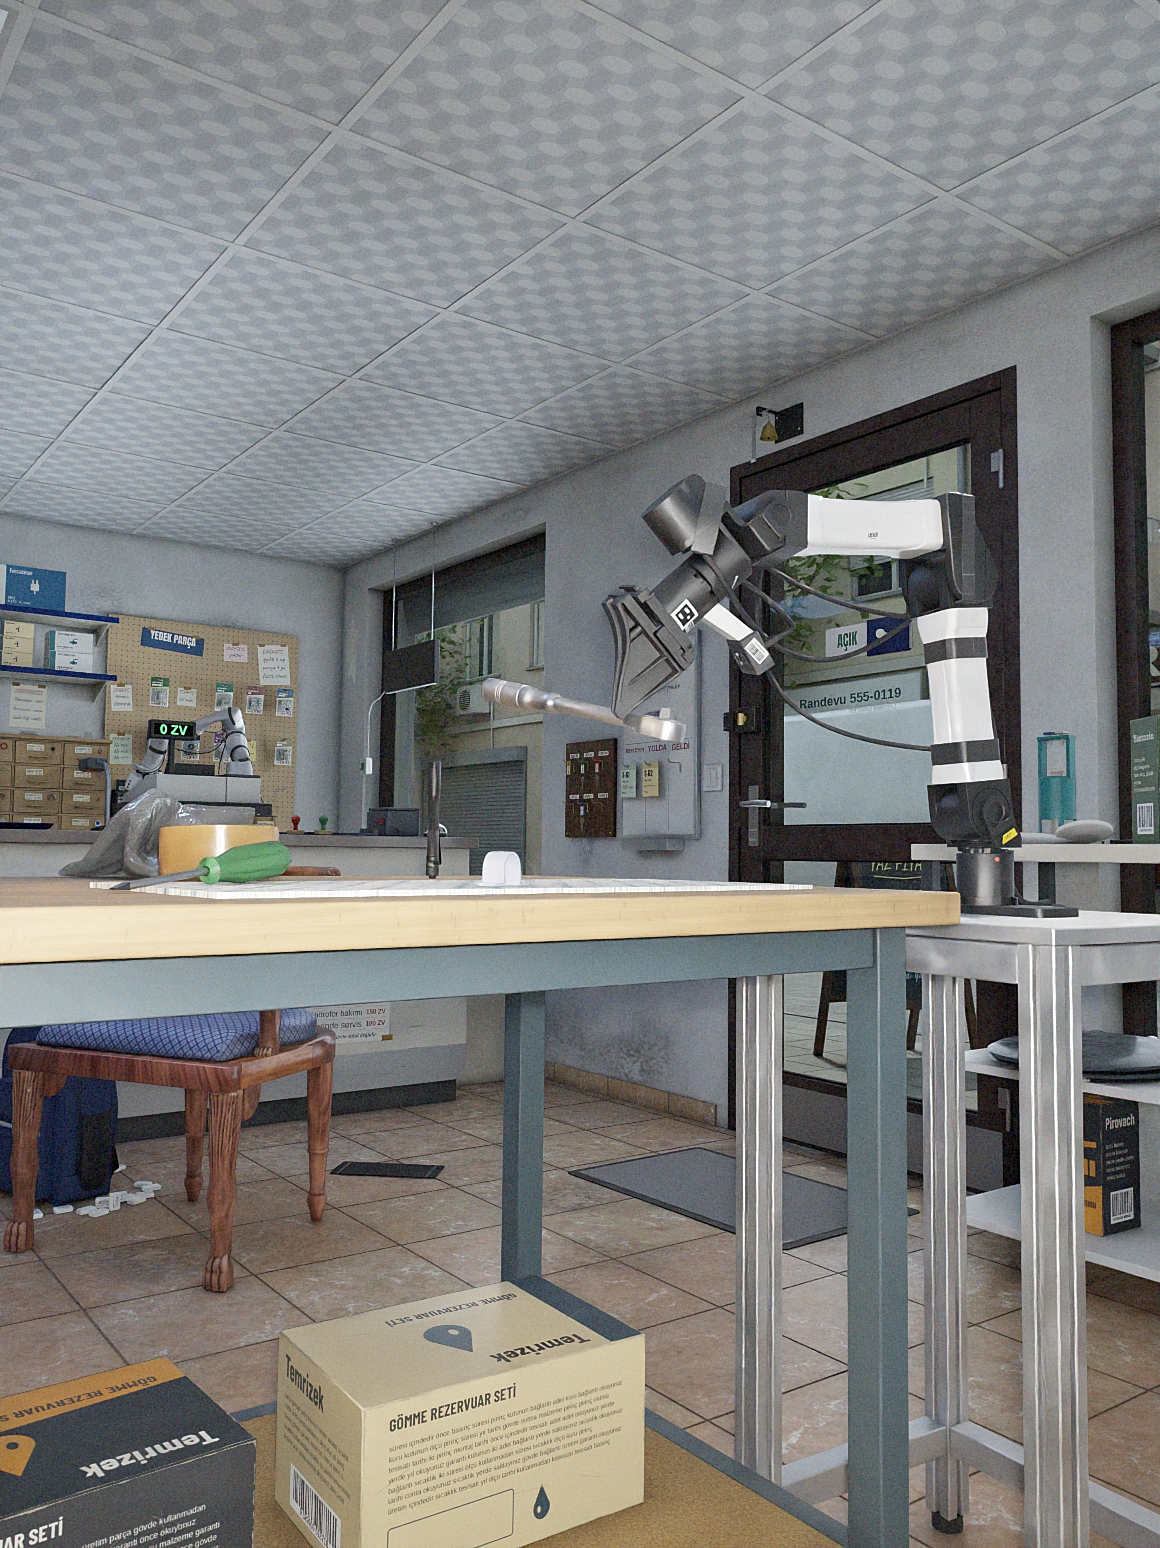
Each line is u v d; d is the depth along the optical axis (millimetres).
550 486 4848
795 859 3693
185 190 2741
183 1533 930
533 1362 1120
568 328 3441
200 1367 2037
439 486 4946
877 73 2304
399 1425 1040
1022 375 3113
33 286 3221
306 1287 2415
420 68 2305
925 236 2907
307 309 3340
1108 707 2935
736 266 3066
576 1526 1136
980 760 1348
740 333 3462
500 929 825
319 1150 2840
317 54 2268
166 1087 3630
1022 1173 1108
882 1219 1090
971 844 1373
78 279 3178
